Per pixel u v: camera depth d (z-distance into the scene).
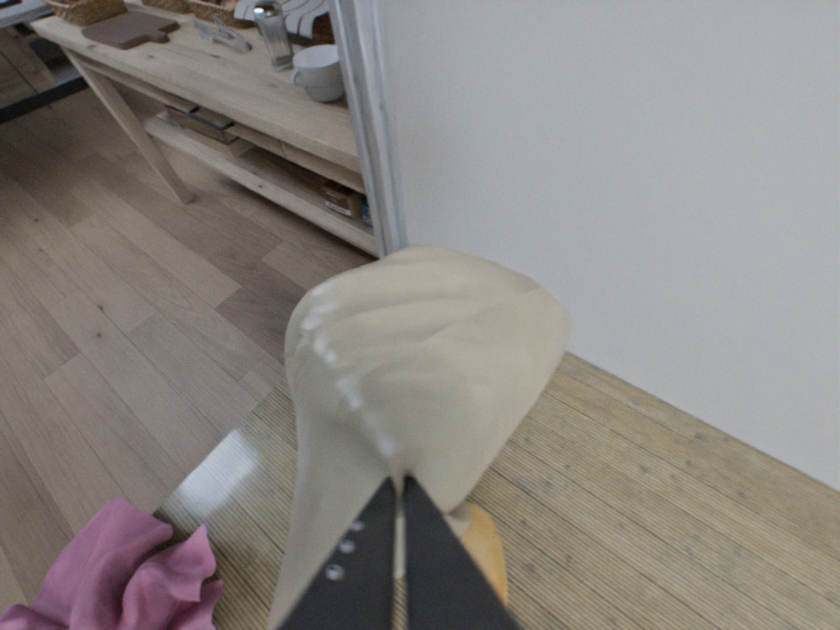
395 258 0.170
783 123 0.175
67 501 1.150
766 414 0.305
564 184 0.267
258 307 1.554
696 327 0.286
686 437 0.351
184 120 1.499
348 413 0.128
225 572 0.313
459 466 0.131
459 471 0.132
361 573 0.072
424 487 0.126
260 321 1.510
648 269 0.275
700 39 0.171
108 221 1.971
